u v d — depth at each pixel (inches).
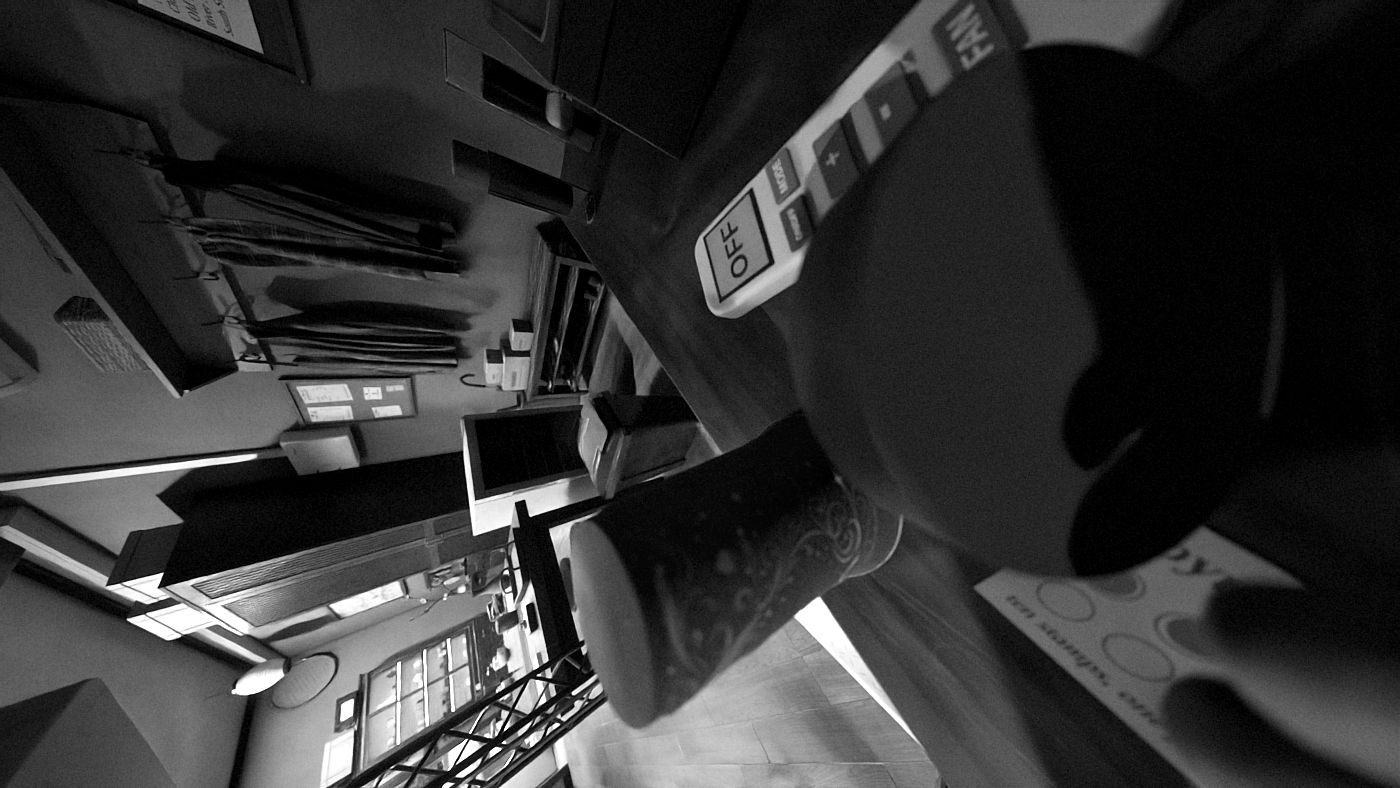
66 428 54.06
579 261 66.48
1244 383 2.21
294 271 54.90
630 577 2.47
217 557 66.10
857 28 4.75
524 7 6.63
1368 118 2.24
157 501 69.21
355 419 78.65
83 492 61.42
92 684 6.24
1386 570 2.30
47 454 55.10
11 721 5.53
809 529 3.59
